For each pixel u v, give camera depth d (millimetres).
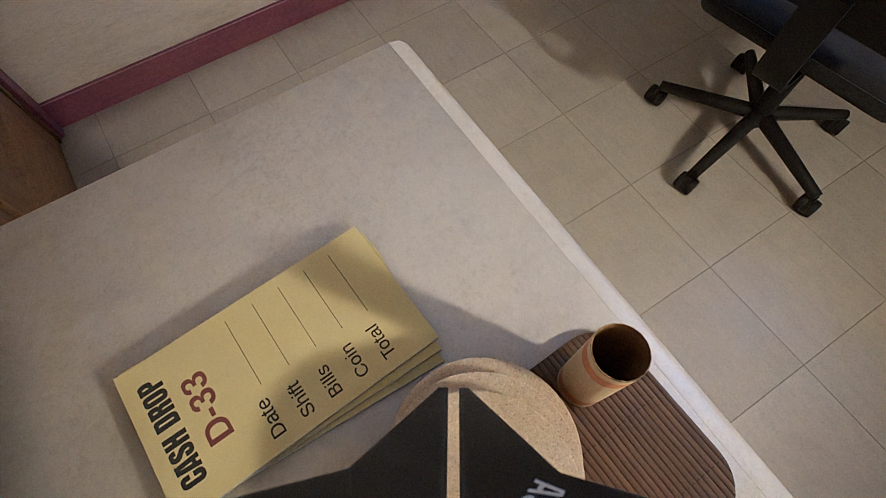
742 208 1380
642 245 1339
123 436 291
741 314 1253
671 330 1240
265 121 386
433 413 111
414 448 94
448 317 317
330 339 303
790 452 1118
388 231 344
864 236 1336
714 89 1560
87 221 352
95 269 336
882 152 1447
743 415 1152
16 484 281
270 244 341
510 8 1731
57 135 1522
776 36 959
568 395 278
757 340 1225
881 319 1240
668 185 1416
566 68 1609
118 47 1469
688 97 1449
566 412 264
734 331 1235
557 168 1449
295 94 397
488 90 1578
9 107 1312
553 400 267
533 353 306
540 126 1514
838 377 1184
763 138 1477
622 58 1622
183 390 292
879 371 1188
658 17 1697
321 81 402
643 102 1544
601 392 243
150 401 290
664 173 1434
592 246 1341
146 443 280
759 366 1198
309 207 353
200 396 291
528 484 82
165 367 298
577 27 1685
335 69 407
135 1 1398
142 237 346
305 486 81
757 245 1332
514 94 1569
